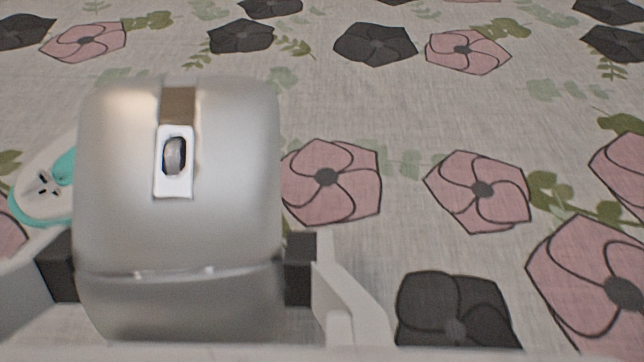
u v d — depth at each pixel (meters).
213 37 0.315
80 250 0.092
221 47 0.305
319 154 0.222
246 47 0.304
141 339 0.098
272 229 0.095
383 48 0.302
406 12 0.343
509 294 0.163
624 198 0.198
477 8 0.347
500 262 0.174
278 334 0.111
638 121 0.239
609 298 0.162
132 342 0.099
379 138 0.231
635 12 0.338
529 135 0.231
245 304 0.094
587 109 0.247
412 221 0.189
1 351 0.058
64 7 0.354
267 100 0.103
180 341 0.099
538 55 0.292
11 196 0.180
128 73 0.280
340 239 0.182
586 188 0.203
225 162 0.095
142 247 0.089
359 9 0.348
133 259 0.089
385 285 0.166
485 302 0.161
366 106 0.252
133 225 0.090
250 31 0.322
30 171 0.184
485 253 0.177
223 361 0.056
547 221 0.189
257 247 0.093
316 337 0.152
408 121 0.241
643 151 0.221
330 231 0.103
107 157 0.094
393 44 0.306
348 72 0.279
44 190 0.182
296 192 0.202
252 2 0.360
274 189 0.097
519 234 0.184
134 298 0.090
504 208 0.194
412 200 0.198
